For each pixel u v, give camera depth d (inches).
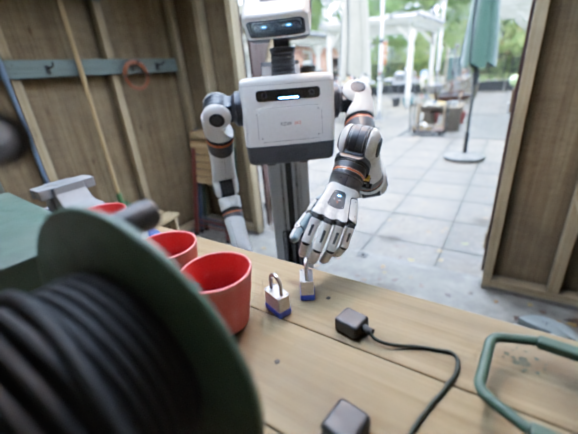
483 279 73.60
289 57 39.19
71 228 9.27
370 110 39.42
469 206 116.86
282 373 16.45
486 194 125.88
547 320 61.03
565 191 61.70
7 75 65.98
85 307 8.07
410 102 396.52
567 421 13.27
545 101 58.38
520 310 67.13
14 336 6.85
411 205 121.61
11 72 66.43
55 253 10.58
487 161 165.73
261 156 41.54
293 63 39.81
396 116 334.64
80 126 81.93
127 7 86.76
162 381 8.01
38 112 74.21
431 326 18.60
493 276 73.74
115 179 86.00
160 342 8.27
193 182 107.67
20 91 68.78
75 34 77.80
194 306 7.60
